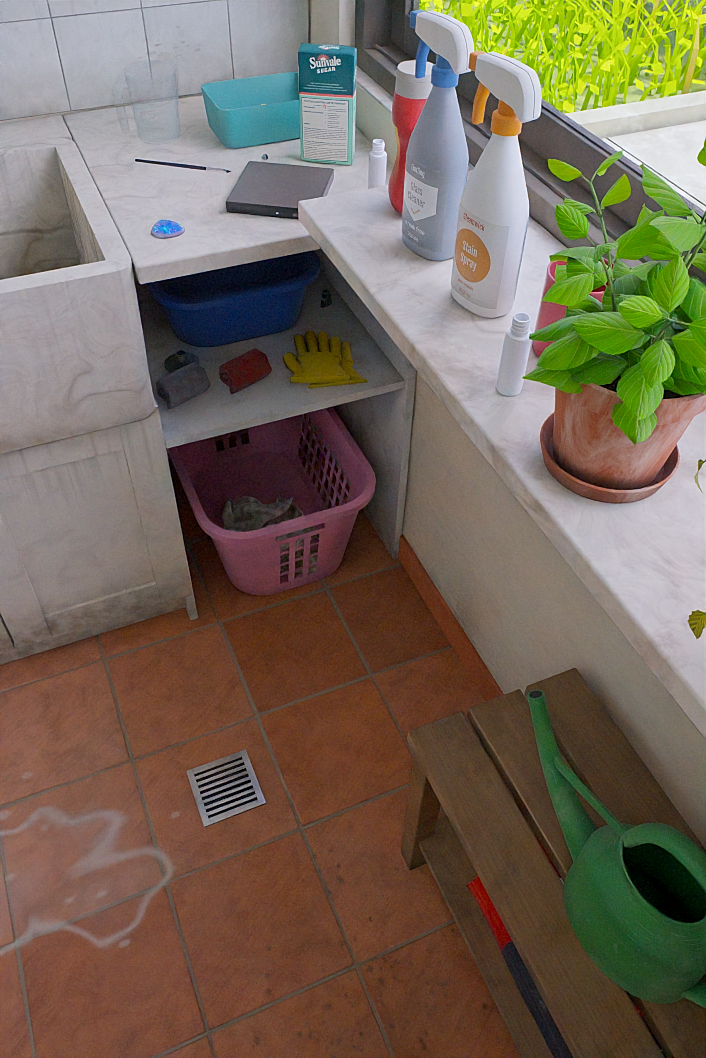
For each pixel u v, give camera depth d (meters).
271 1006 1.375
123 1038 1.338
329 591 1.957
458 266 1.007
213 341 1.694
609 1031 0.985
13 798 1.602
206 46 1.597
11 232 1.557
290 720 1.727
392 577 1.988
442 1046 1.340
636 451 0.760
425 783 1.278
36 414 1.331
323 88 1.374
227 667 1.810
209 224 1.313
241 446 2.231
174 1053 1.326
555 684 1.303
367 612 1.917
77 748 1.674
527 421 0.891
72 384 1.319
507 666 1.635
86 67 1.541
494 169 0.907
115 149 1.486
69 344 1.269
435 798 1.334
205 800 1.603
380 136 1.500
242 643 1.854
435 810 1.370
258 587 1.903
